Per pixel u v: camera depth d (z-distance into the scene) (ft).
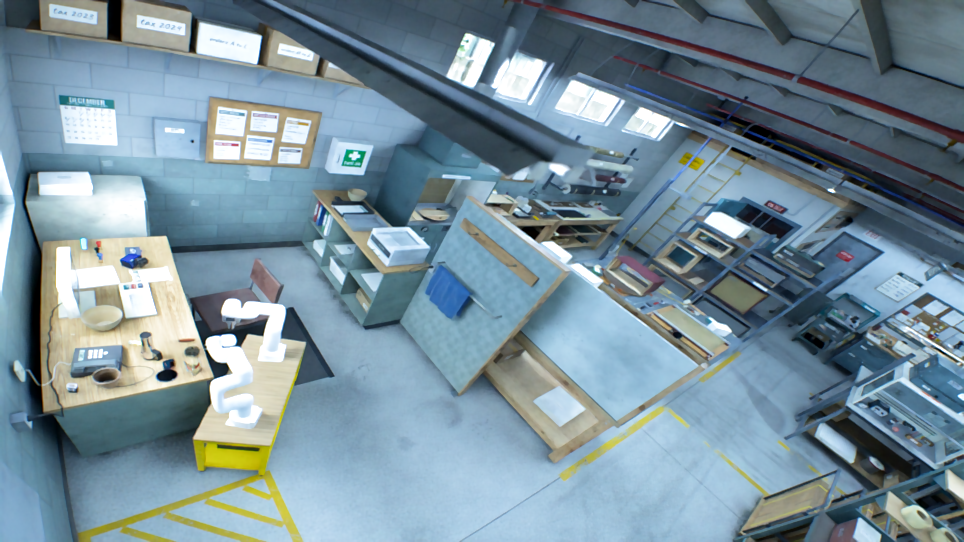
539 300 8.557
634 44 15.195
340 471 8.321
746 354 19.389
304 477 7.954
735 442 13.408
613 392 8.626
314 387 9.890
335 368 10.612
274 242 13.940
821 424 14.940
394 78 3.538
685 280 19.215
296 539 6.924
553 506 9.241
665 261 20.365
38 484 4.865
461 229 10.055
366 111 11.848
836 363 22.331
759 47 8.037
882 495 7.508
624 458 11.236
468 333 10.473
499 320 9.559
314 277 13.494
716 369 17.189
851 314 28.020
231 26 7.909
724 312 18.314
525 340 10.267
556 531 8.715
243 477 7.533
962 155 9.801
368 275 12.088
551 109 15.819
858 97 4.755
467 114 3.098
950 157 11.223
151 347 6.481
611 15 10.211
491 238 9.340
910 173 17.282
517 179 18.217
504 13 11.496
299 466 8.111
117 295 7.542
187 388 6.818
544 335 9.803
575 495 9.690
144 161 9.643
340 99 11.128
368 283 11.756
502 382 11.613
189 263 11.999
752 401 15.968
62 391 5.672
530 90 14.775
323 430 8.996
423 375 11.455
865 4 4.448
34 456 5.088
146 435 7.253
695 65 16.035
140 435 7.150
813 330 23.363
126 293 7.586
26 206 7.925
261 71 9.457
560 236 21.602
